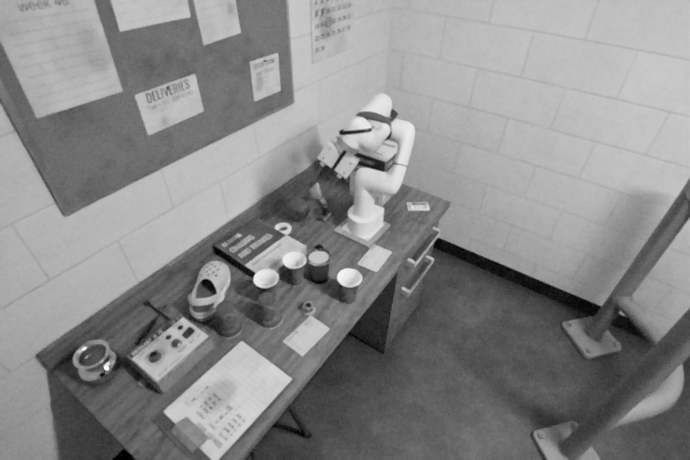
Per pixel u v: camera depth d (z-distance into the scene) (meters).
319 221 1.671
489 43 1.792
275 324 1.251
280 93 1.497
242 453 0.965
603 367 1.995
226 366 1.140
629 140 1.676
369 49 1.934
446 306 2.284
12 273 0.962
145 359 1.087
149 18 0.983
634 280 1.772
